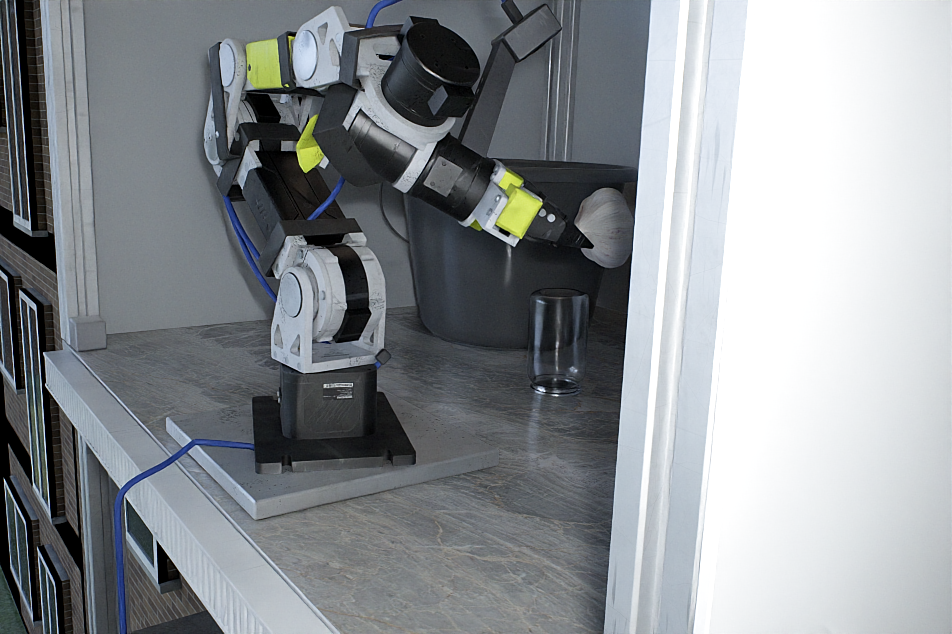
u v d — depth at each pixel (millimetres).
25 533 9953
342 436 751
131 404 894
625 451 298
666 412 291
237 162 807
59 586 8599
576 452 808
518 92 1486
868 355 298
